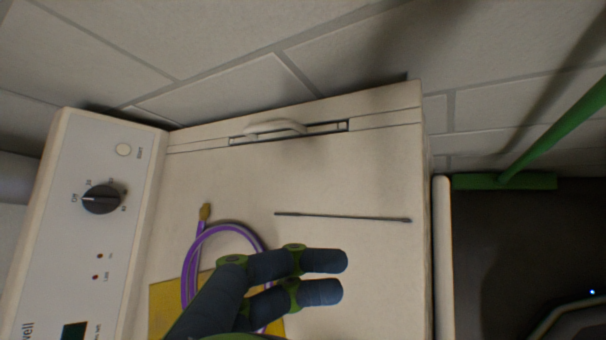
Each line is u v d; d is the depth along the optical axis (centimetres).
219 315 7.4
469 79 33.5
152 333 45.3
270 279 12.2
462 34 25.8
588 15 22.5
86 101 51.9
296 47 30.0
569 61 28.5
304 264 12.9
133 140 51.7
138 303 50.0
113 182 48.9
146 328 46.8
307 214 32.8
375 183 28.7
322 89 39.3
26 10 27.5
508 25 24.3
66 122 45.5
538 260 83.7
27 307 40.3
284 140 37.6
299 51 30.6
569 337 60.0
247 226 38.1
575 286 78.1
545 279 82.0
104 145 48.6
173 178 52.2
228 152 44.2
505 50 27.6
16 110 52.5
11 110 51.9
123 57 35.0
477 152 64.3
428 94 38.3
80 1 25.5
